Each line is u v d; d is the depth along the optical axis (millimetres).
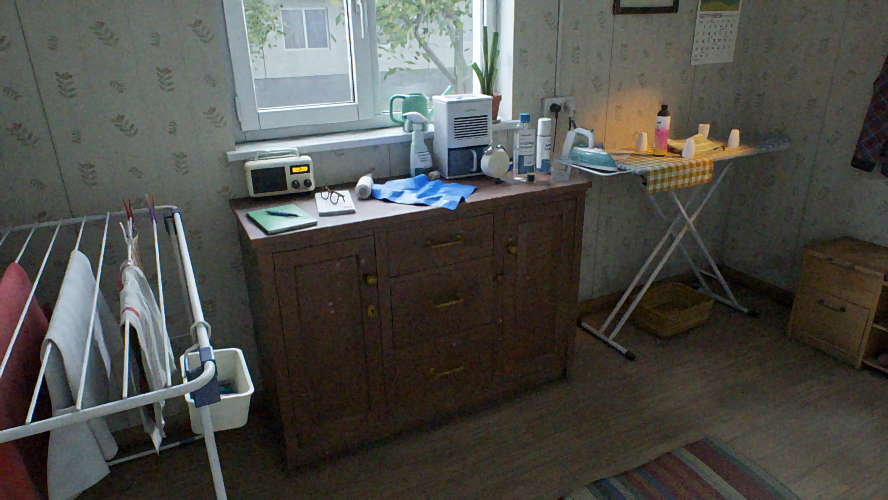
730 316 2862
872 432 2047
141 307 1129
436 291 1931
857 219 2596
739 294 3085
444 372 2012
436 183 2029
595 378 2396
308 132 2138
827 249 2485
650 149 2527
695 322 2754
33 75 1621
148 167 1826
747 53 2871
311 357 1803
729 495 1787
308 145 1994
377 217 1731
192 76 1800
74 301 1159
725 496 1784
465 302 2001
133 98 1748
